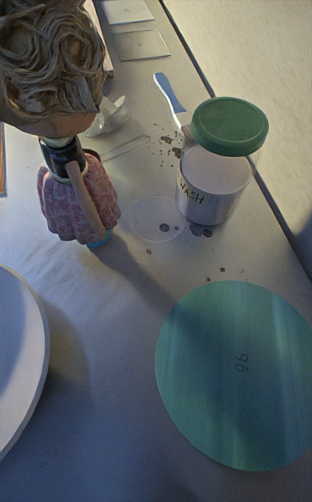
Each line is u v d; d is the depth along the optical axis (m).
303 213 0.340
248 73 0.392
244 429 0.255
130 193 0.382
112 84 0.496
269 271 0.334
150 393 0.268
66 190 0.237
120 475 0.238
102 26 0.590
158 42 0.568
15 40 0.106
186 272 0.330
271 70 0.344
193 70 0.525
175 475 0.240
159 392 0.269
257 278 0.329
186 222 0.363
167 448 0.248
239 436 0.252
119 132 0.439
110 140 0.430
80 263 0.330
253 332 0.296
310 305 0.316
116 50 0.549
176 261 0.336
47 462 0.241
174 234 0.354
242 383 0.273
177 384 0.270
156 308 0.308
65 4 0.110
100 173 0.266
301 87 0.303
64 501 0.229
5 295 0.271
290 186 0.354
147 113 0.463
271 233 0.359
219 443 0.249
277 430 0.255
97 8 0.627
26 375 0.238
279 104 0.343
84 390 0.268
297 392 0.271
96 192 0.252
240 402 0.265
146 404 0.264
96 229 0.262
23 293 0.260
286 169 0.354
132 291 0.316
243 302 0.312
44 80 0.118
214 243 0.350
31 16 0.107
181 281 0.324
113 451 0.246
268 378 0.276
